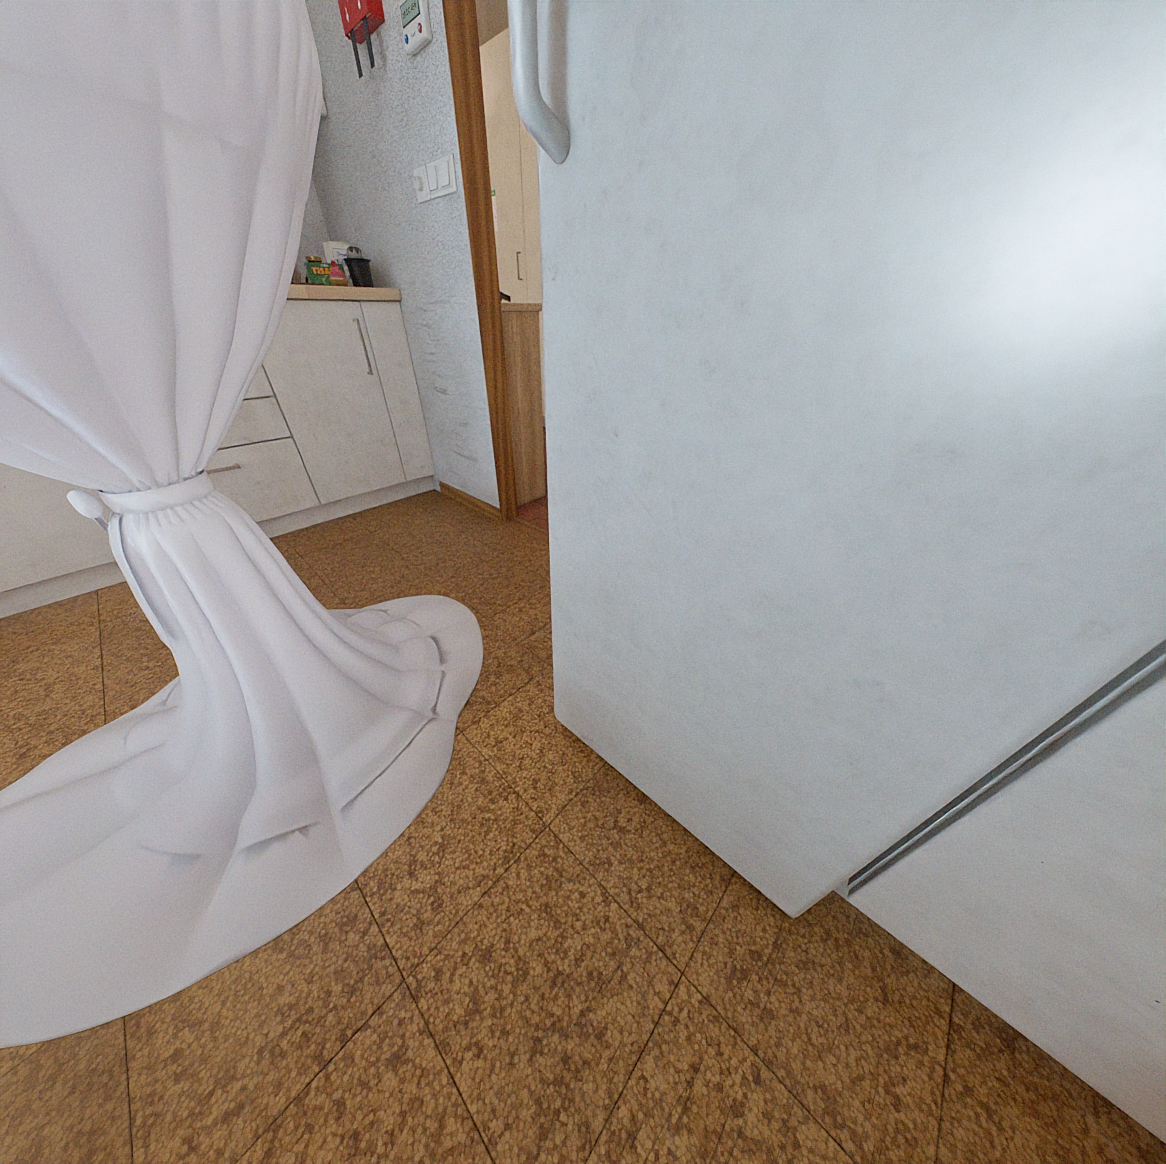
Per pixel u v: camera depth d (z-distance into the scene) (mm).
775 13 224
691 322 327
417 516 1888
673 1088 490
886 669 339
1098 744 302
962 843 410
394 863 693
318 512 1806
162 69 305
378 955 593
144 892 626
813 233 253
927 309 233
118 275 356
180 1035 527
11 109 266
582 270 374
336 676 832
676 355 347
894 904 508
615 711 689
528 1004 551
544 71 321
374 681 909
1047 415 219
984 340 223
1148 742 282
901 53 201
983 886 414
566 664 740
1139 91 165
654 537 455
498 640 1167
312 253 1789
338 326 1521
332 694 816
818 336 273
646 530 459
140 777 764
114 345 396
